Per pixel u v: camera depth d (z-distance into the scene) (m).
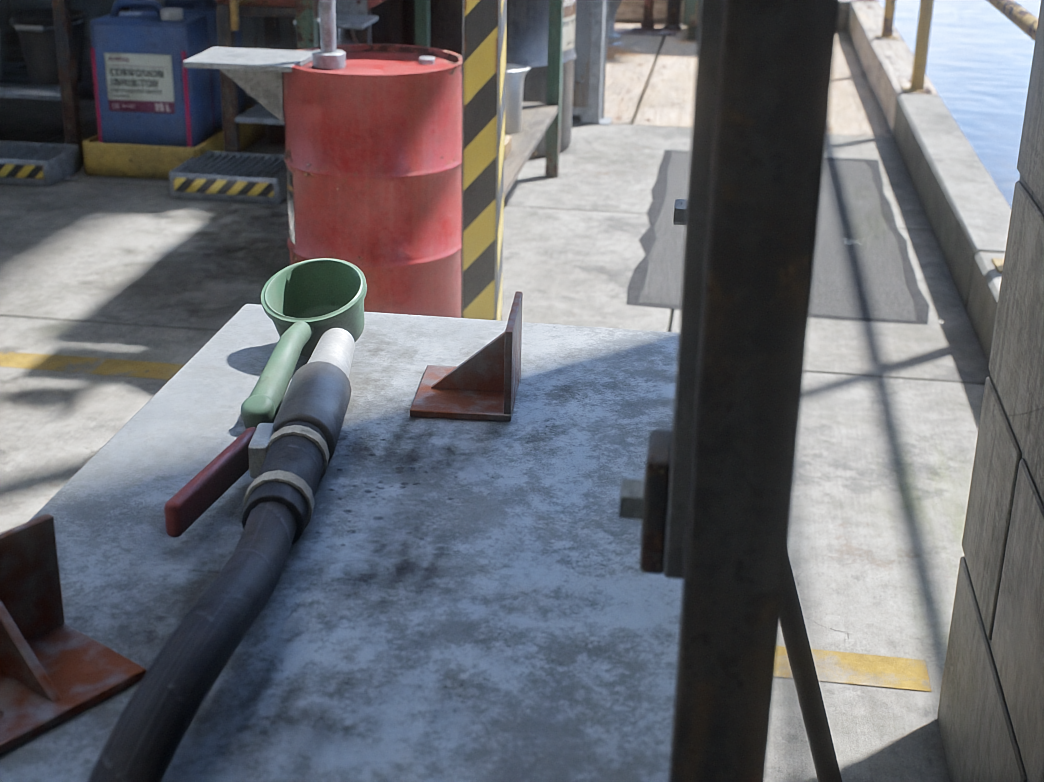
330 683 0.810
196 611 0.770
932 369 3.013
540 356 1.288
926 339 3.181
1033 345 1.459
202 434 1.119
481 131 2.734
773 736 1.822
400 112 2.826
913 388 2.914
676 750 0.621
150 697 0.710
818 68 0.511
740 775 0.621
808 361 3.043
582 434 1.132
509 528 0.985
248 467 1.032
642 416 1.167
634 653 0.844
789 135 0.521
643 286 3.485
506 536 0.974
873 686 1.929
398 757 0.749
